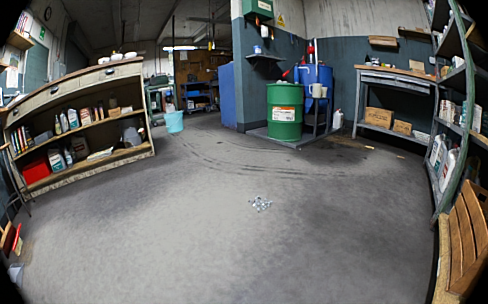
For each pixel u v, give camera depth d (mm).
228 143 1671
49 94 584
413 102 1253
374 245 448
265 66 1877
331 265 426
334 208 697
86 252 397
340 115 2045
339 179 929
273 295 362
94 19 1823
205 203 799
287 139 1612
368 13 1222
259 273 441
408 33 876
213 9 3481
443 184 436
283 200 797
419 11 556
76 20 1262
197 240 577
